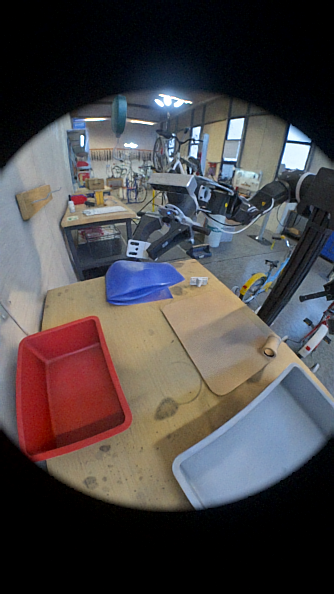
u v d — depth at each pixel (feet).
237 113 13.410
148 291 1.569
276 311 1.846
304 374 0.775
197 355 1.087
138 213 1.064
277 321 4.956
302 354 3.106
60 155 3.460
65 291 1.494
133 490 0.491
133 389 0.892
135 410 0.802
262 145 13.275
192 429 0.745
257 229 14.060
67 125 5.304
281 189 1.218
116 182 32.123
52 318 1.224
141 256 0.916
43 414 0.628
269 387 0.727
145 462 0.603
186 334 1.218
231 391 0.916
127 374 0.960
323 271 8.831
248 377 0.974
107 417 0.745
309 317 5.220
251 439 0.687
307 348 2.992
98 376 0.917
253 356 1.099
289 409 0.800
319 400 0.682
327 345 4.222
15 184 0.969
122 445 0.654
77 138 6.436
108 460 0.586
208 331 1.254
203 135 5.350
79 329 0.929
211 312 1.417
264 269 7.706
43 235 1.739
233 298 1.617
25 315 0.987
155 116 24.643
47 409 0.687
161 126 26.751
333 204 0.864
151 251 0.877
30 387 0.637
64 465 0.519
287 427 0.715
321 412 0.664
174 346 1.148
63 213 3.411
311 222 1.157
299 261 1.384
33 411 0.564
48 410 0.691
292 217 14.038
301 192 1.130
